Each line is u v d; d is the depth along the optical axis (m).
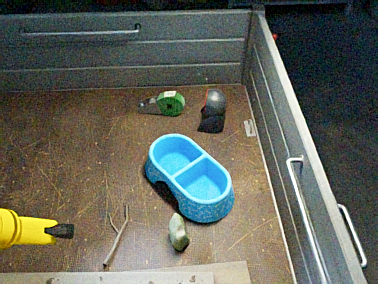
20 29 1.312
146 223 1.121
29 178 1.227
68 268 1.027
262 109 1.301
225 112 1.346
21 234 0.714
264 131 1.274
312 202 0.872
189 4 3.071
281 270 1.028
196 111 1.442
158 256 1.052
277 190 1.149
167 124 1.395
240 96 1.502
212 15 1.319
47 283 0.955
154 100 1.411
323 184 0.829
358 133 2.125
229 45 1.415
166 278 0.967
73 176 1.234
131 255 1.054
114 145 1.324
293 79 2.440
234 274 0.998
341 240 0.740
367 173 1.938
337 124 2.171
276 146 1.141
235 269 1.007
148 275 0.972
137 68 1.467
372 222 1.749
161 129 1.378
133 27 1.335
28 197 1.178
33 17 1.285
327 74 2.477
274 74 1.132
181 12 1.310
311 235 0.790
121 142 1.334
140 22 1.322
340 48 2.675
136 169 1.255
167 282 0.960
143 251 1.062
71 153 1.299
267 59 1.202
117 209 1.152
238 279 0.989
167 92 1.373
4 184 1.210
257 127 1.370
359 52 2.645
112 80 1.503
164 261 1.043
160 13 1.305
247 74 1.494
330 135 2.113
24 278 0.964
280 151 1.103
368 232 1.714
